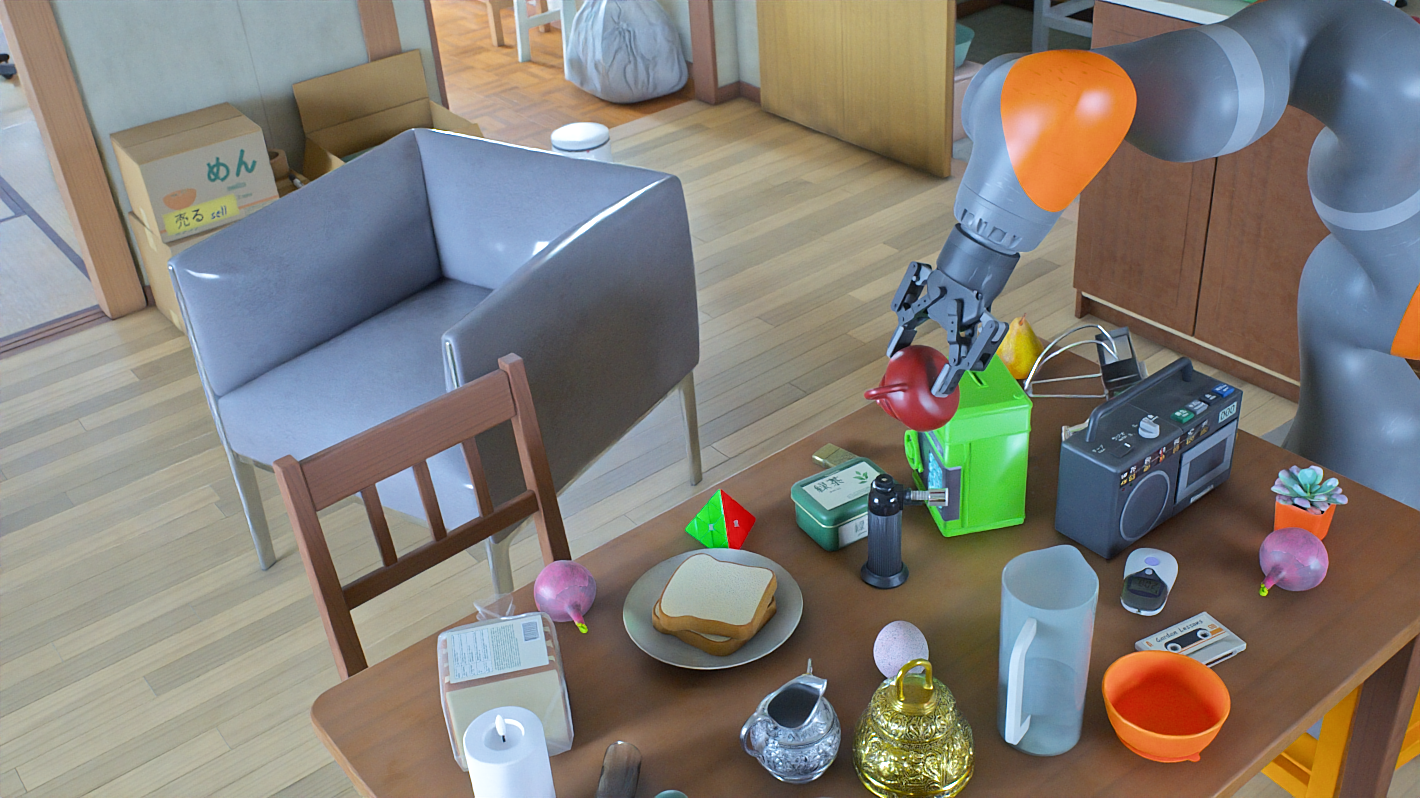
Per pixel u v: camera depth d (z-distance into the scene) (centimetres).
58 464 331.3
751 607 159.1
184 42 375.7
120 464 329.4
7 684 267.7
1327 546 168.3
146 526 307.7
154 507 313.6
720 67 492.7
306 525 184.6
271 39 390.1
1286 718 145.9
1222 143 142.7
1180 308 324.8
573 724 152.4
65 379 365.2
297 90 396.5
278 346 269.0
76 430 343.6
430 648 164.3
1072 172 135.7
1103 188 329.2
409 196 287.2
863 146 453.8
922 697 138.6
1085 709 148.9
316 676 263.4
